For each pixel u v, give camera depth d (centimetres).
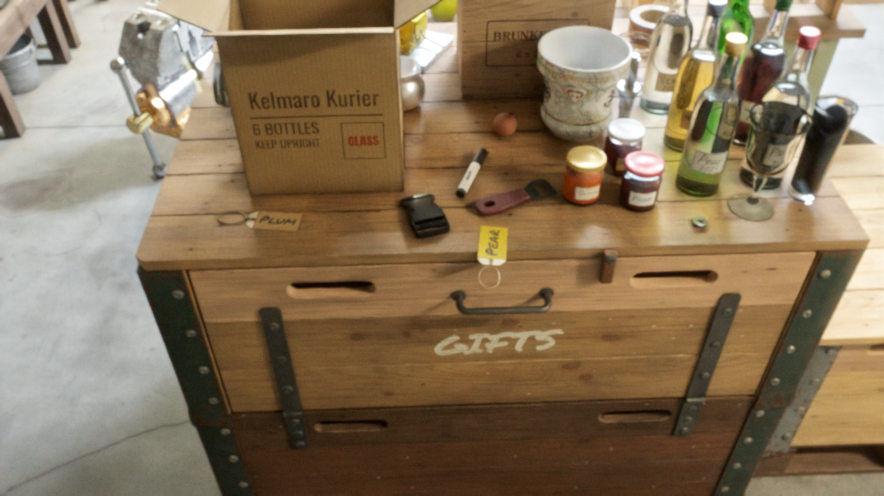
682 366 146.7
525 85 156.7
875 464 189.7
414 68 151.2
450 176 139.1
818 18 197.1
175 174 140.3
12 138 300.6
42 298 236.7
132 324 228.5
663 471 172.2
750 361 146.4
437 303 132.4
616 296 132.9
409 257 124.9
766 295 134.0
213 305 130.8
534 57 152.5
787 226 128.4
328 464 165.4
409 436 159.2
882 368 160.8
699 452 167.4
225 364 141.6
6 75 316.4
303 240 126.7
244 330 135.5
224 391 147.3
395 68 119.4
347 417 154.0
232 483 168.5
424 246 125.4
